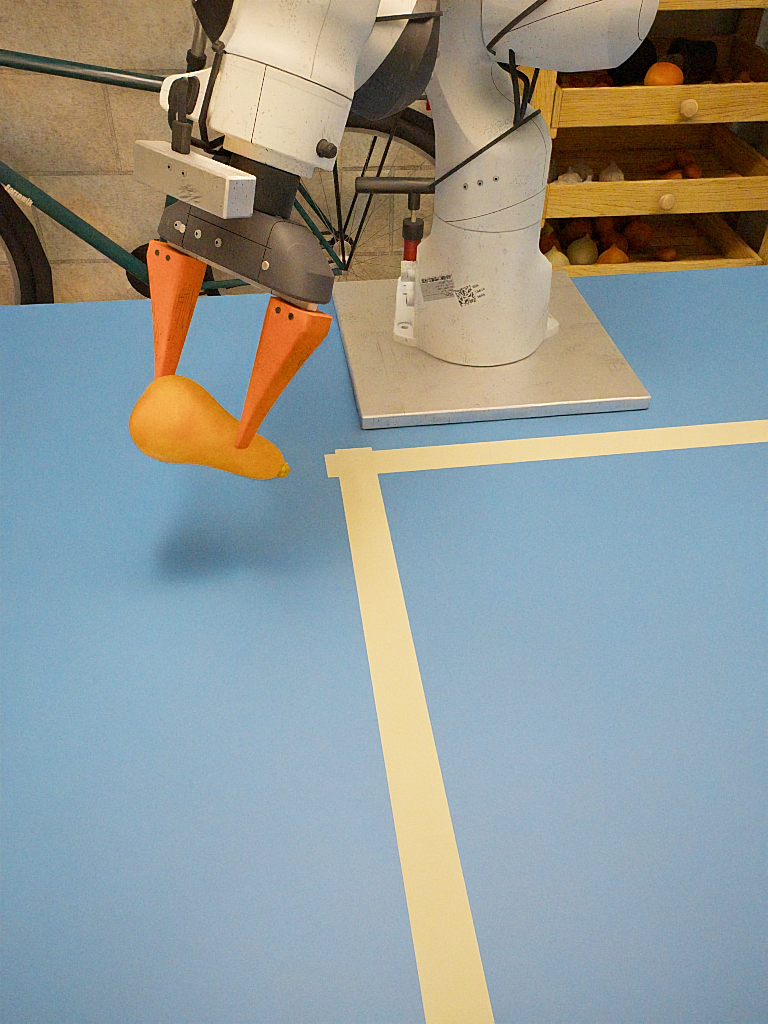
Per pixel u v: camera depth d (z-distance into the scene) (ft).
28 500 2.599
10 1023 1.540
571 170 6.560
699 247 7.352
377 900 1.703
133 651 2.166
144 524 2.524
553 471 2.737
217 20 2.011
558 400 2.944
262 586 2.340
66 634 2.206
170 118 1.866
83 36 6.607
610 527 2.539
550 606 2.298
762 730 2.014
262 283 1.982
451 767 1.927
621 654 2.178
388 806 1.854
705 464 2.773
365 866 1.754
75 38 6.611
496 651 2.179
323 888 1.720
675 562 2.431
